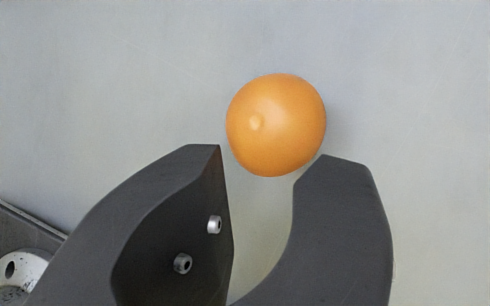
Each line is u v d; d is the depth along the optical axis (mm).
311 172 121
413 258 210
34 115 295
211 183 135
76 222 292
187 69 245
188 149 140
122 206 107
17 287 256
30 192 306
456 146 196
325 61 215
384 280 81
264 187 236
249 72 231
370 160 213
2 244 289
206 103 243
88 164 281
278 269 85
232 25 231
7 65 301
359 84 210
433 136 200
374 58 206
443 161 199
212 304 152
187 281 131
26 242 278
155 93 255
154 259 111
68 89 280
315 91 189
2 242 288
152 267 110
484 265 197
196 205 124
